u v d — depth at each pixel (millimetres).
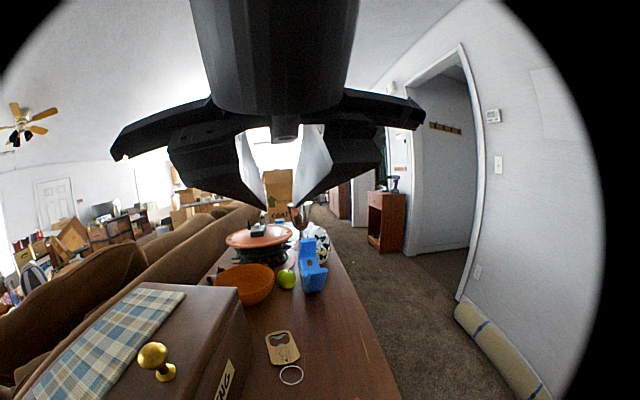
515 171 468
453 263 1614
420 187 1697
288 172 3193
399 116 75
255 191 103
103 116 1500
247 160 95
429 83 1281
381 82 1781
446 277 1415
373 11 605
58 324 185
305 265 371
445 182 1678
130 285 300
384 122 80
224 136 63
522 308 424
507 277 593
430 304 1154
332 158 75
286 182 3213
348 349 223
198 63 1292
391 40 924
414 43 849
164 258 422
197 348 121
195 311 166
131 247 388
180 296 183
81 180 2637
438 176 1669
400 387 638
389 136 2042
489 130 582
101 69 695
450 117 1387
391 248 2084
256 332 276
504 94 326
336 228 3383
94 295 287
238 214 1026
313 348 235
